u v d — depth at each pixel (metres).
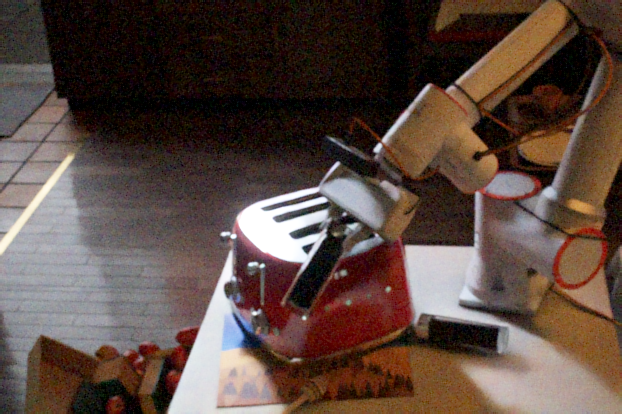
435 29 4.346
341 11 4.601
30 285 3.681
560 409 1.773
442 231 3.851
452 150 1.708
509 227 1.928
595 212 1.843
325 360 1.890
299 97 4.806
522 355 1.909
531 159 2.595
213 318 2.068
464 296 2.058
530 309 2.008
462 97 1.831
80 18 4.771
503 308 2.028
